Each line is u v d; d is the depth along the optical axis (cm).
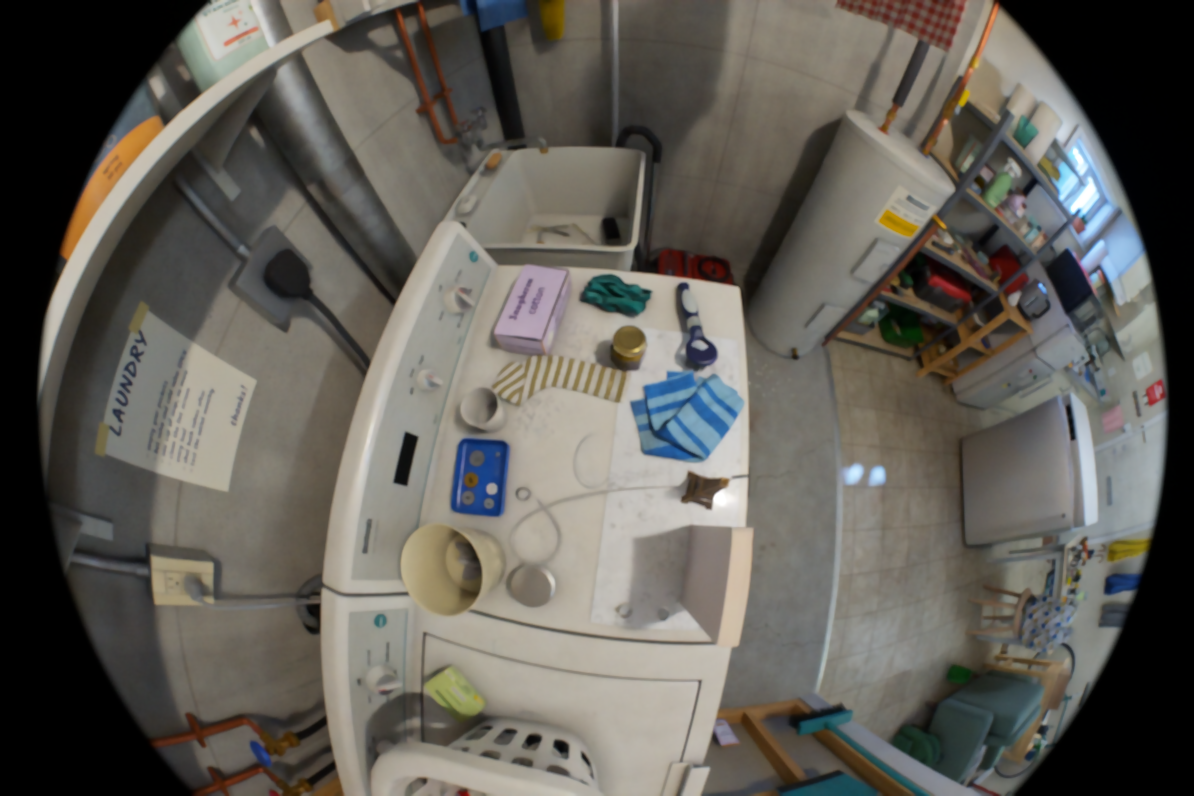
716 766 67.2
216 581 22.0
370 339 63.0
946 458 135.5
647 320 60.7
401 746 18.6
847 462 139.4
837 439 143.5
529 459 52.3
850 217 78.0
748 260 162.4
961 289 98.3
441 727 35.5
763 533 130.7
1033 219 37.5
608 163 99.1
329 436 53.1
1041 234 37.5
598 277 62.9
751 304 160.6
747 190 120.5
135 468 10.7
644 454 52.1
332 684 26.4
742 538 29.9
